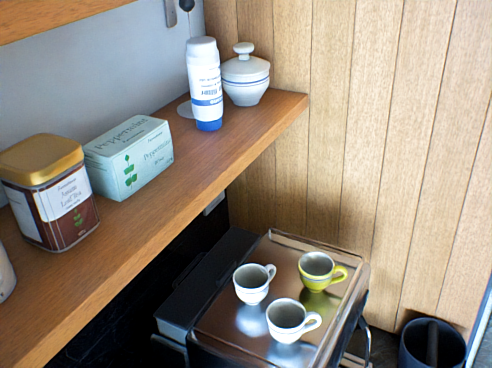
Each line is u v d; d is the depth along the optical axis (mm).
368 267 855
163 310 794
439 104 807
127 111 820
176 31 887
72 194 542
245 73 829
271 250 904
